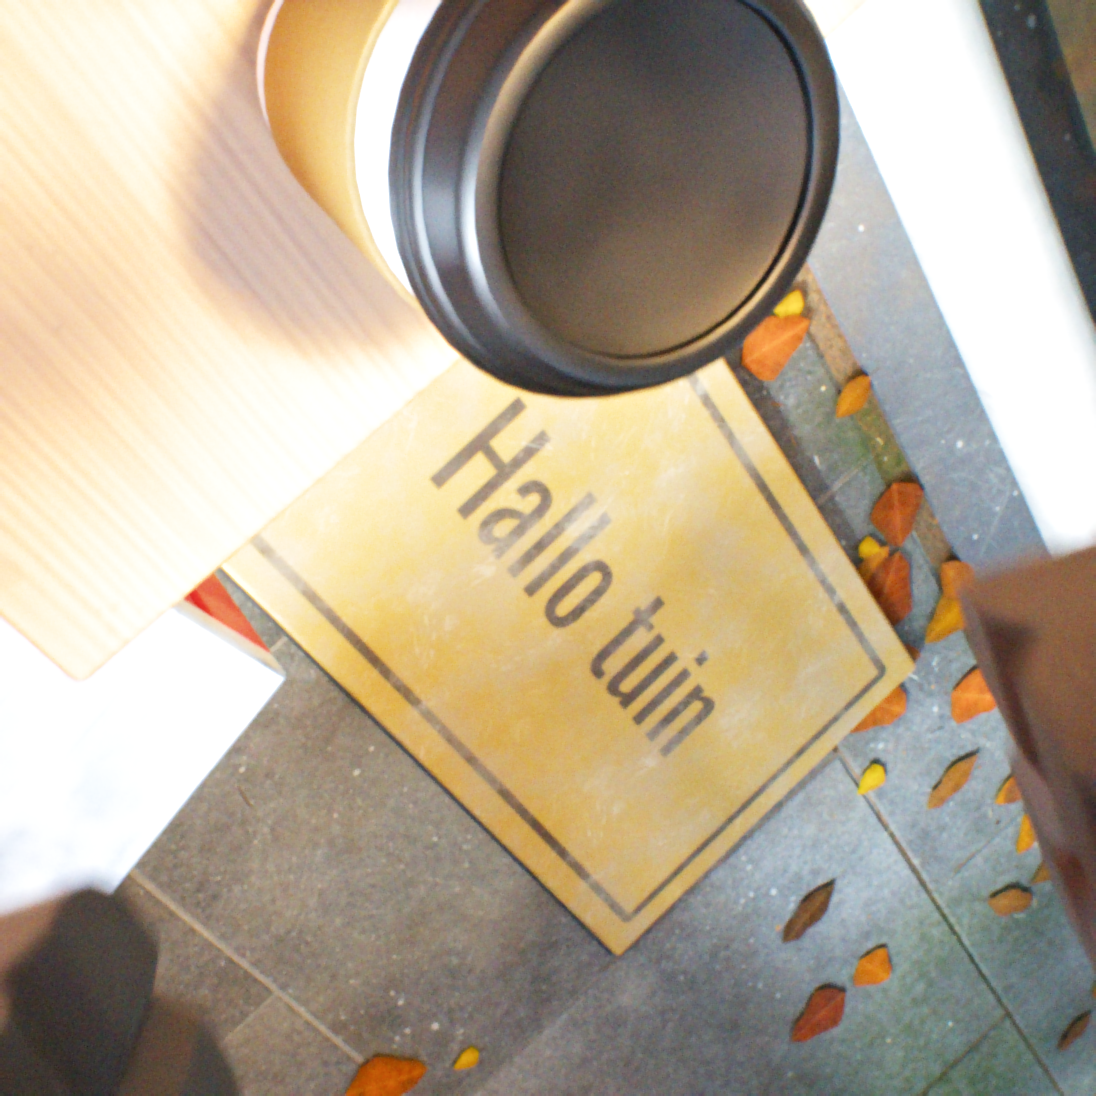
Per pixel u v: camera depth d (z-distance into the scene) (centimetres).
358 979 153.0
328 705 138.4
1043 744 5.1
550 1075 171.5
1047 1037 214.1
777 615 156.8
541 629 143.6
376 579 133.1
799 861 176.5
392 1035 158.1
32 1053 5.9
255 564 127.2
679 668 153.5
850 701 166.9
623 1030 174.2
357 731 141.0
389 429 127.9
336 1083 157.2
